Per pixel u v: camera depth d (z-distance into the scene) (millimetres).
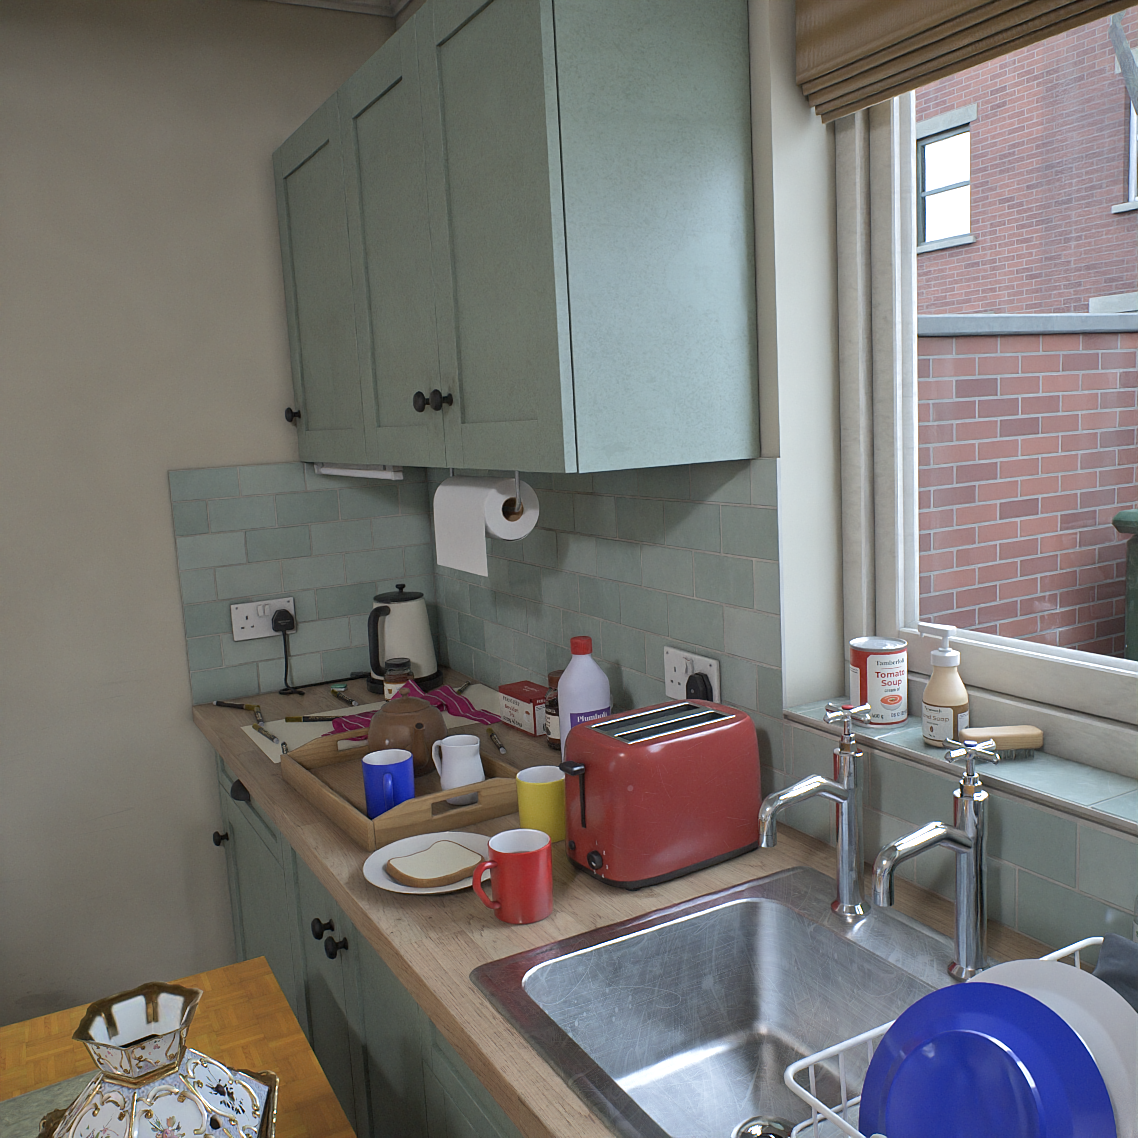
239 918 2491
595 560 1993
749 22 1464
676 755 1402
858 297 1496
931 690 1348
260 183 2438
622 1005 1272
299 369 2448
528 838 1380
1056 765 1263
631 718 1514
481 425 1611
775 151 1456
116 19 2266
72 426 2304
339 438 2243
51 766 2352
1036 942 1211
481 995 1166
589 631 2045
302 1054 1368
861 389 1514
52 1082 1338
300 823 1703
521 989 1169
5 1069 1371
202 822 2520
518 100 1409
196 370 2413
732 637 1648
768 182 1468
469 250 1595
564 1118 955
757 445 1542
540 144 1355
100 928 2435
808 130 1479
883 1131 795
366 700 2438
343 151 2011
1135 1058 741
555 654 2181
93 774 2395
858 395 1517
